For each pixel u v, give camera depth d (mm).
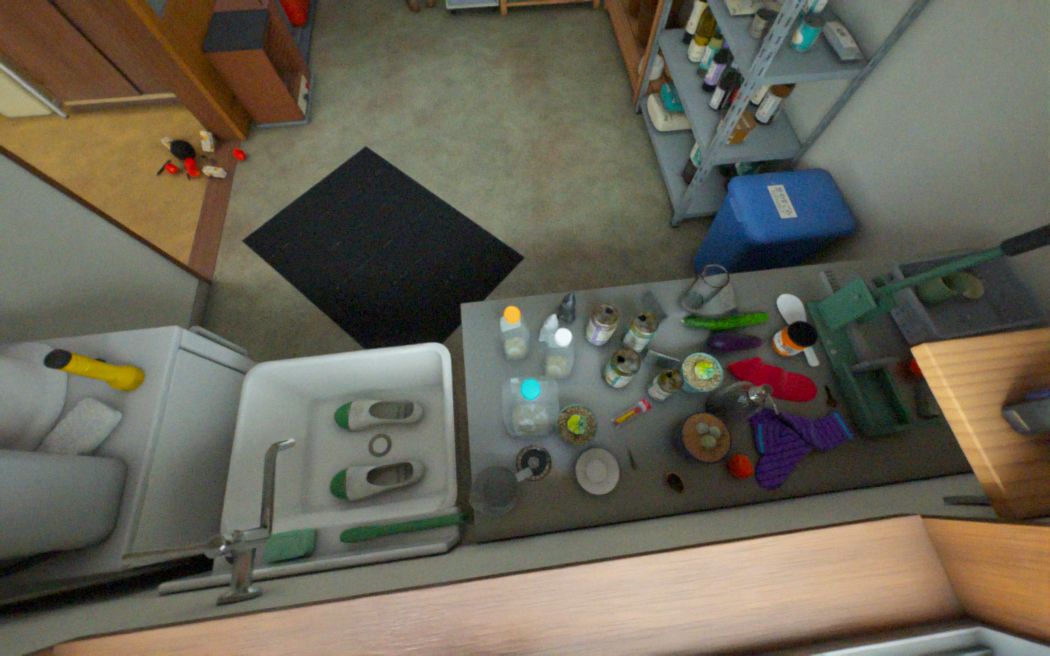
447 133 2336
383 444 1163
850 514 564
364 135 2324
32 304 1210
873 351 984
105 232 1458
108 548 753
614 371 854
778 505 778
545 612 396
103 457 782
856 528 427
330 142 2300
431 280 1953
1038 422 399
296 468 1097
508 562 558
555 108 2424
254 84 2114
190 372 954
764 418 910
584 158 2271
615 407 925
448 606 397
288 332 1845
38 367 861
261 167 2224
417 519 867
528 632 389
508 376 951
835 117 1532
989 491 409
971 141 1107
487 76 2528
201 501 943
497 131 2346
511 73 2541
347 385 1147
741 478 850
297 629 389
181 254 2001
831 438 895
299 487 1097
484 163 2250
